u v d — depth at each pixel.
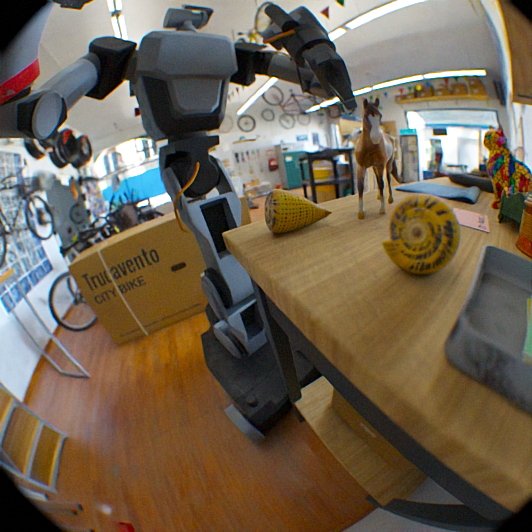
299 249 0.197
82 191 2.744
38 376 0.659
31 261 1.095
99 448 0.400
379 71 3.056
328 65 0.201
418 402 0.052
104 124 2.847
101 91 0.208
